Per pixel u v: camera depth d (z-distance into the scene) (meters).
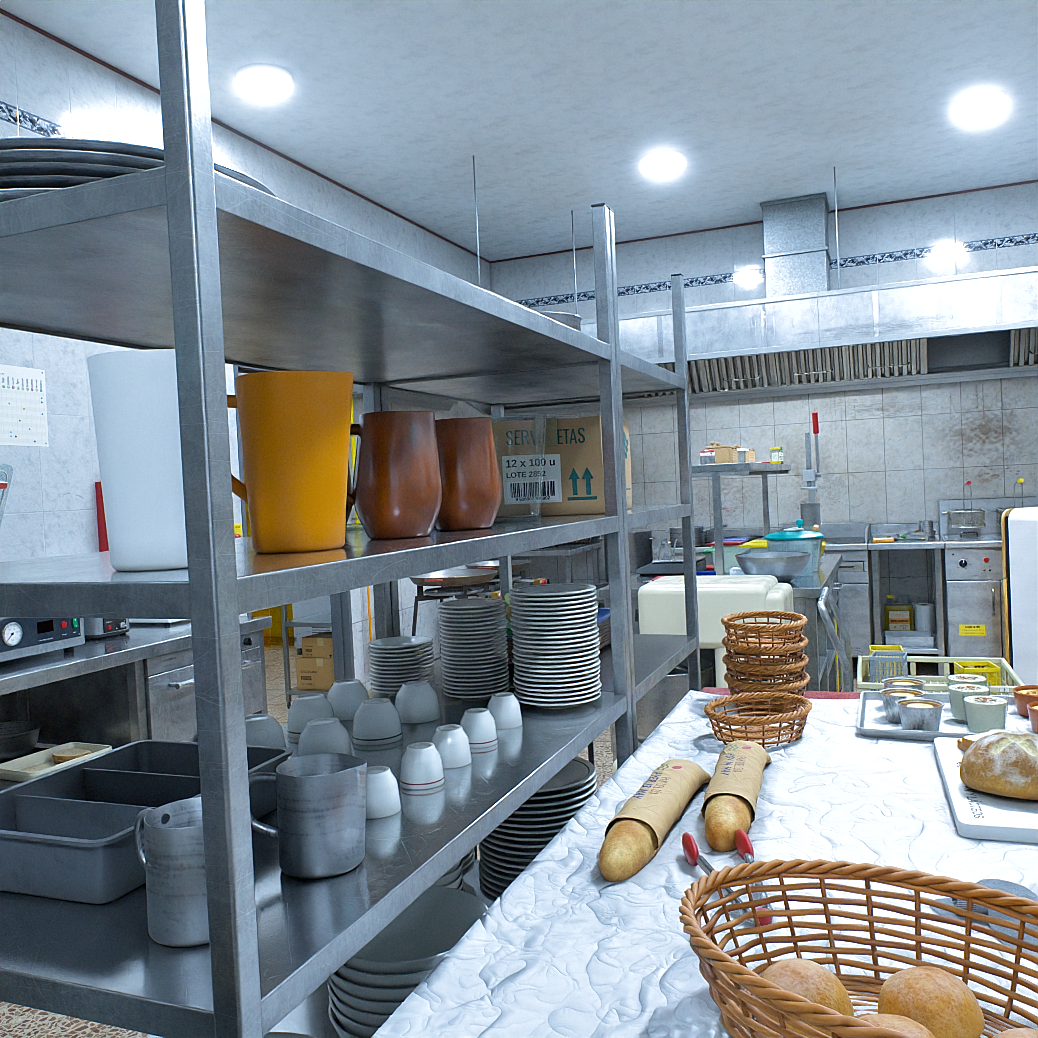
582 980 0.907
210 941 0.731
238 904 0.725
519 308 1.327
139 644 3.202
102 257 0.884
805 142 5.309
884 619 6.695
